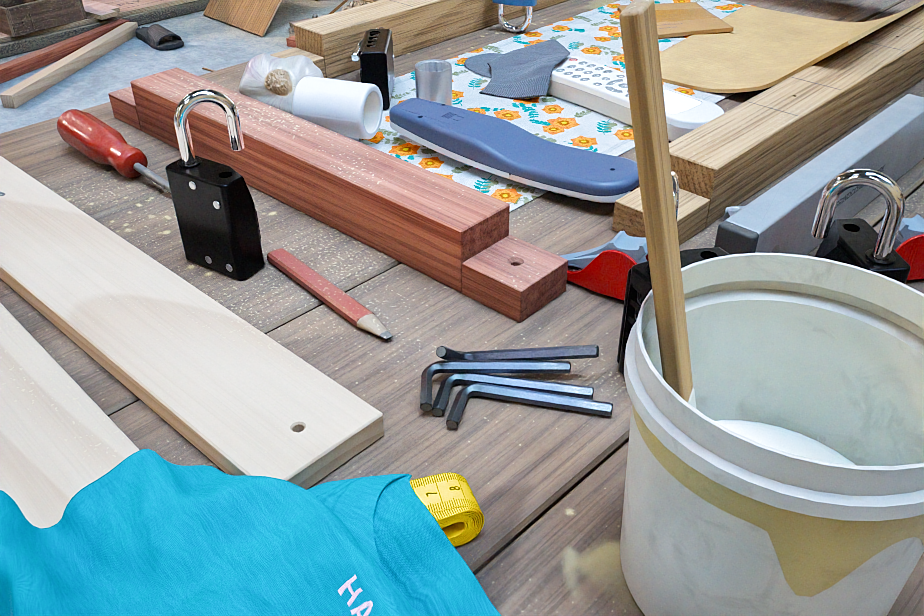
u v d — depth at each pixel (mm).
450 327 484
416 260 528
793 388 350
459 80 806
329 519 325
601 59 851
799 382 348
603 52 869
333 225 576
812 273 323
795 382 349
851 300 324
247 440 388
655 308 286
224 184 487
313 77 662
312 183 571
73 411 405
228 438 390
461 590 329
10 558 301
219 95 493
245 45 3239
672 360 294
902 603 332
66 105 2753
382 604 300
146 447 406
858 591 269
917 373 307
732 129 599
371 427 400
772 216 481
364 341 474
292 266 525
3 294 515
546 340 473
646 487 294
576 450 402
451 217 499
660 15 958
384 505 345
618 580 342
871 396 328
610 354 462
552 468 393
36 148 689
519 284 479
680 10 973
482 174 641
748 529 260
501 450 403
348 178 542
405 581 333
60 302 481
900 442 319
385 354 464
